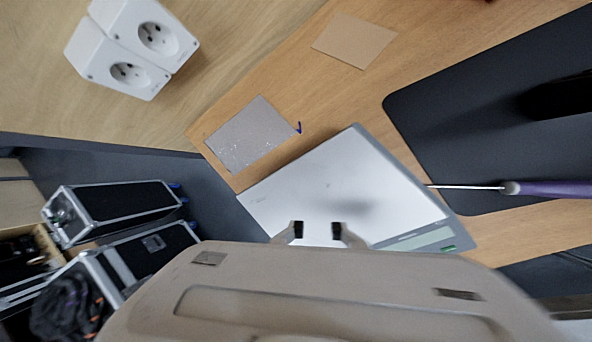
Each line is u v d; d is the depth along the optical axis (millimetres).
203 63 273
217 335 58
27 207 2218
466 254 249
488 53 215
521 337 56
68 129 262
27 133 239
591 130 197
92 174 1997
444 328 62
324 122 287
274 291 78
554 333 57
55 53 181
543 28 199
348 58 262
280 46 294
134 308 68
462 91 227
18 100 201
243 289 80
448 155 240
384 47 247
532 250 226
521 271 924
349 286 79
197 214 1578
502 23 210
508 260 235
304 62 285
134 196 1193
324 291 77
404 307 69
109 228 1064
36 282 1247
